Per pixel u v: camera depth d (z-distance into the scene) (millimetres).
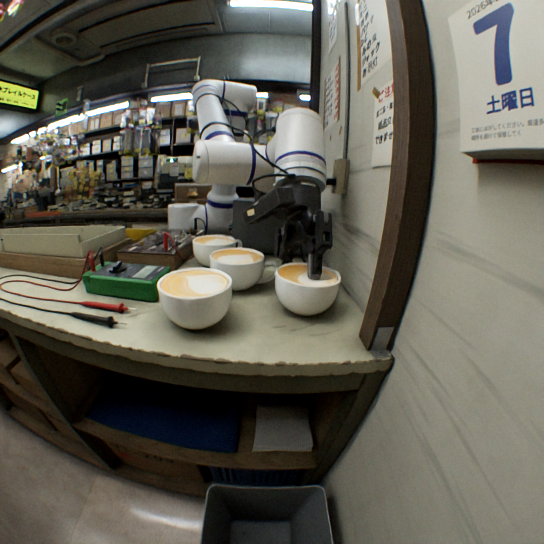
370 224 379
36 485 264
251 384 271
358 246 431
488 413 102
